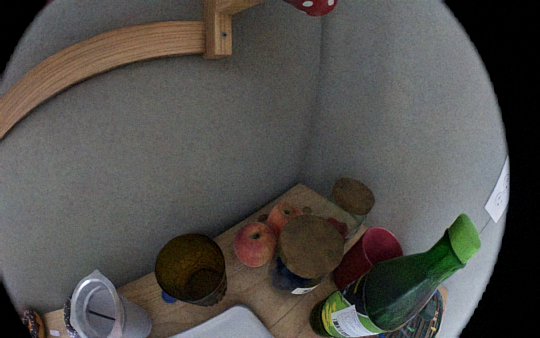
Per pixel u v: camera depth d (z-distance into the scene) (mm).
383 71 154
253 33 142
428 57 69
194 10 91
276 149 287
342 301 94
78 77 56
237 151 227
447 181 110
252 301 186
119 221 150
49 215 75
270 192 352
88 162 101
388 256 156
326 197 369
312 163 370
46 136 57
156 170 159
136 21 67
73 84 57
